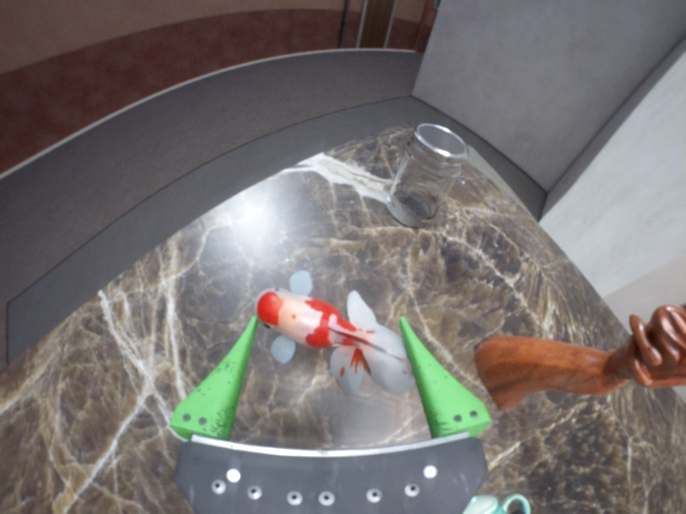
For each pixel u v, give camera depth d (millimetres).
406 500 61
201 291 313
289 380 275
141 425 200
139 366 239
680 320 77
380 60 3731
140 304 283
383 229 411
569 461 224
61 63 1205
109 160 1535
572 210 1115
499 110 2050
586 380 153
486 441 250
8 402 149
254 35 2663
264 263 350
